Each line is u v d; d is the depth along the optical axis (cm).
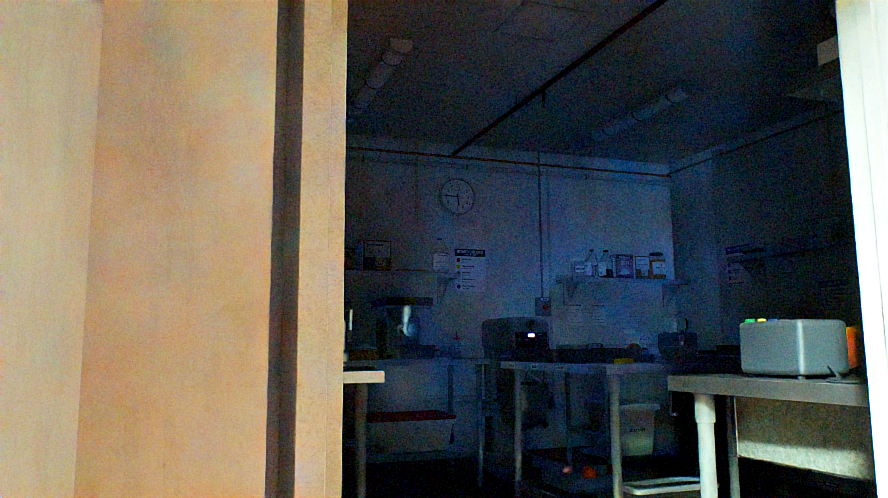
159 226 68.3
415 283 579.9
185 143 70.2
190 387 67.4
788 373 162.5
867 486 394.5
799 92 160.6
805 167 529.3
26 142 40.1
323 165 74.7
